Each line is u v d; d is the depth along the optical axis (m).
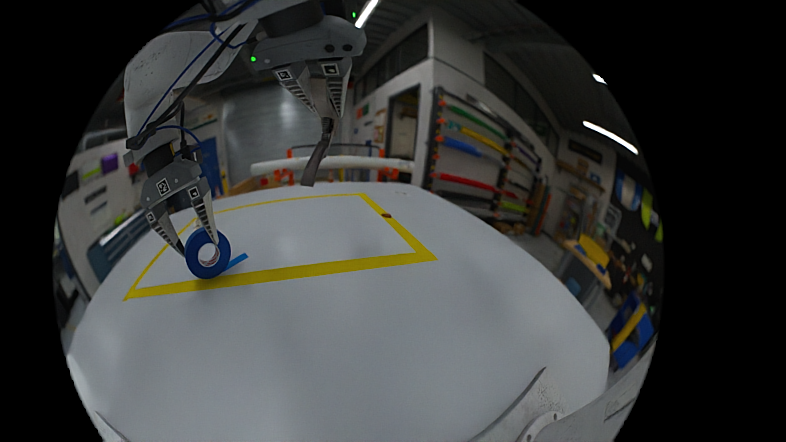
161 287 0.207
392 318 0.213
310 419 0.115
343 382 0.147
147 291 0.189
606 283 0.321
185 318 0.173
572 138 1.356
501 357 0.157
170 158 0.105
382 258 0.318
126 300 0.150
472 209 2.367
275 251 0.322
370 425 0.114
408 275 0.283
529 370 0.132
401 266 0.302
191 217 0.530
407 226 0.445
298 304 0.223
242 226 0.420
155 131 0.058
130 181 1.075
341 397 0.135
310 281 0.260
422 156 1.928
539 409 0.077
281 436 0.097
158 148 0.080
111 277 0.177
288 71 0.093
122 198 0.964
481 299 0.241
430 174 1.912
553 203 2.960
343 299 0.235
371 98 2.817
